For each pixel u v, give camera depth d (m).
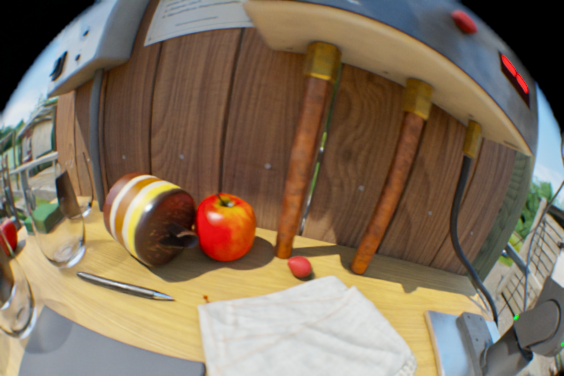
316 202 0.266
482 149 0.161
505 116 0.052
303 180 0.189
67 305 0.122
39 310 0.096
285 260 0.246
